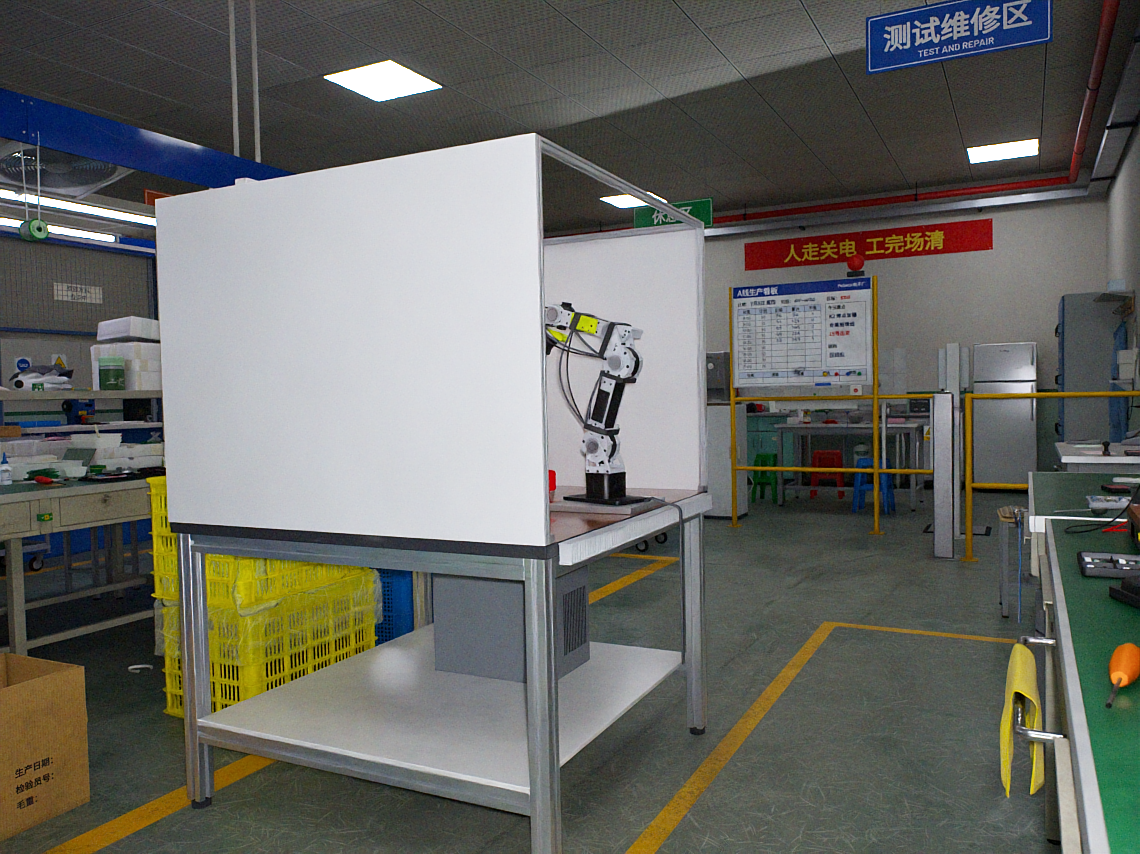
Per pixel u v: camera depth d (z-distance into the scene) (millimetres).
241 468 2106
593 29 5098
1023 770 2377
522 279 1739
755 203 9914
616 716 2203
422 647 2844
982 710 2823
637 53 5472
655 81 5970
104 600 4698
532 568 1781
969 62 5747
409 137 7125
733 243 10278
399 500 1900
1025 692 1050
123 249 5025
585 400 2850
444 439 1840
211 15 4804
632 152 7711
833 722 2749
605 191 9168
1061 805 730
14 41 5088
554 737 1807
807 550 5712
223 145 7233
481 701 2326
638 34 5183
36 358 8715
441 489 1849
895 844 2006
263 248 2042
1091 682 852
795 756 2500
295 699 2374
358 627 3171
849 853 1971
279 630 2850
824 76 5945
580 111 6566
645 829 2099
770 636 3729
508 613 2478
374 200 1893
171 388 2202
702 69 5762
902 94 6344
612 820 2148
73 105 6192
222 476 2136
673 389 2714
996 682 3087
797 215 9925
